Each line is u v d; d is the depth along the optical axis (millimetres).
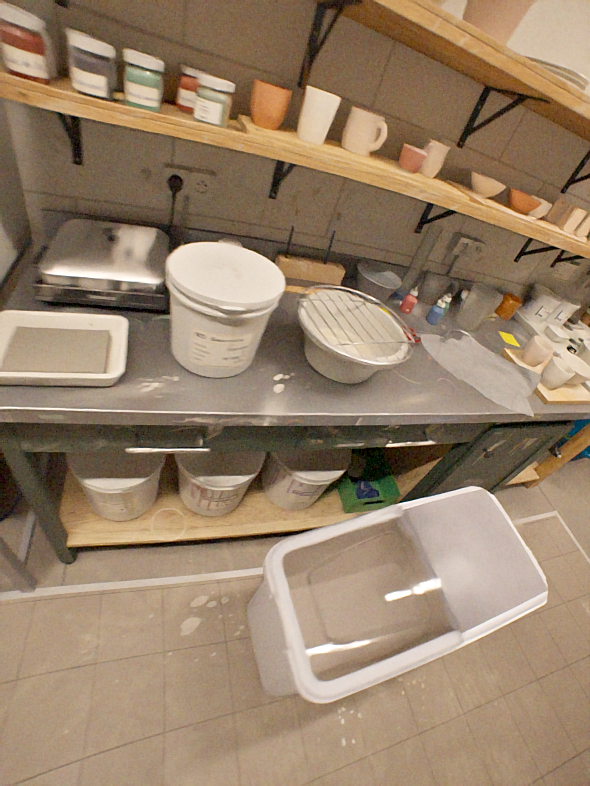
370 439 955
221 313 626
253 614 1026
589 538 1913
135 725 911
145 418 659
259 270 716
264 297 648
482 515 926
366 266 1235
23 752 827
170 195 978
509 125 1030
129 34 712
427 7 587
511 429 1093
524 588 801
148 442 757
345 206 1123
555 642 1419
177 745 907
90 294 761
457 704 1161
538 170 1159
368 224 1185
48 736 854
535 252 1345
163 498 1243
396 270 1322
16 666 924
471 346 1191
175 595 1181
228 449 840
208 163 941
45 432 665
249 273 697
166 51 746
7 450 676
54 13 669
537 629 1440
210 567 1286
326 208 1114
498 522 925
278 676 831
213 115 654
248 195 1032
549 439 1262
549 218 1171
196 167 941
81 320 718
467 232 1288
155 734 910
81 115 588
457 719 1129
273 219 1103
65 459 1402
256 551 1382
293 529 1309
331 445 930
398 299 1292
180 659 1049
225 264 696
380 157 943
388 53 839
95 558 1183
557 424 1195
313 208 1105
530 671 1306
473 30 625
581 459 2448
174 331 715
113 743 876
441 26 611
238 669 1074
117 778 839
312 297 876
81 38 537
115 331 756
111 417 636
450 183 1043
